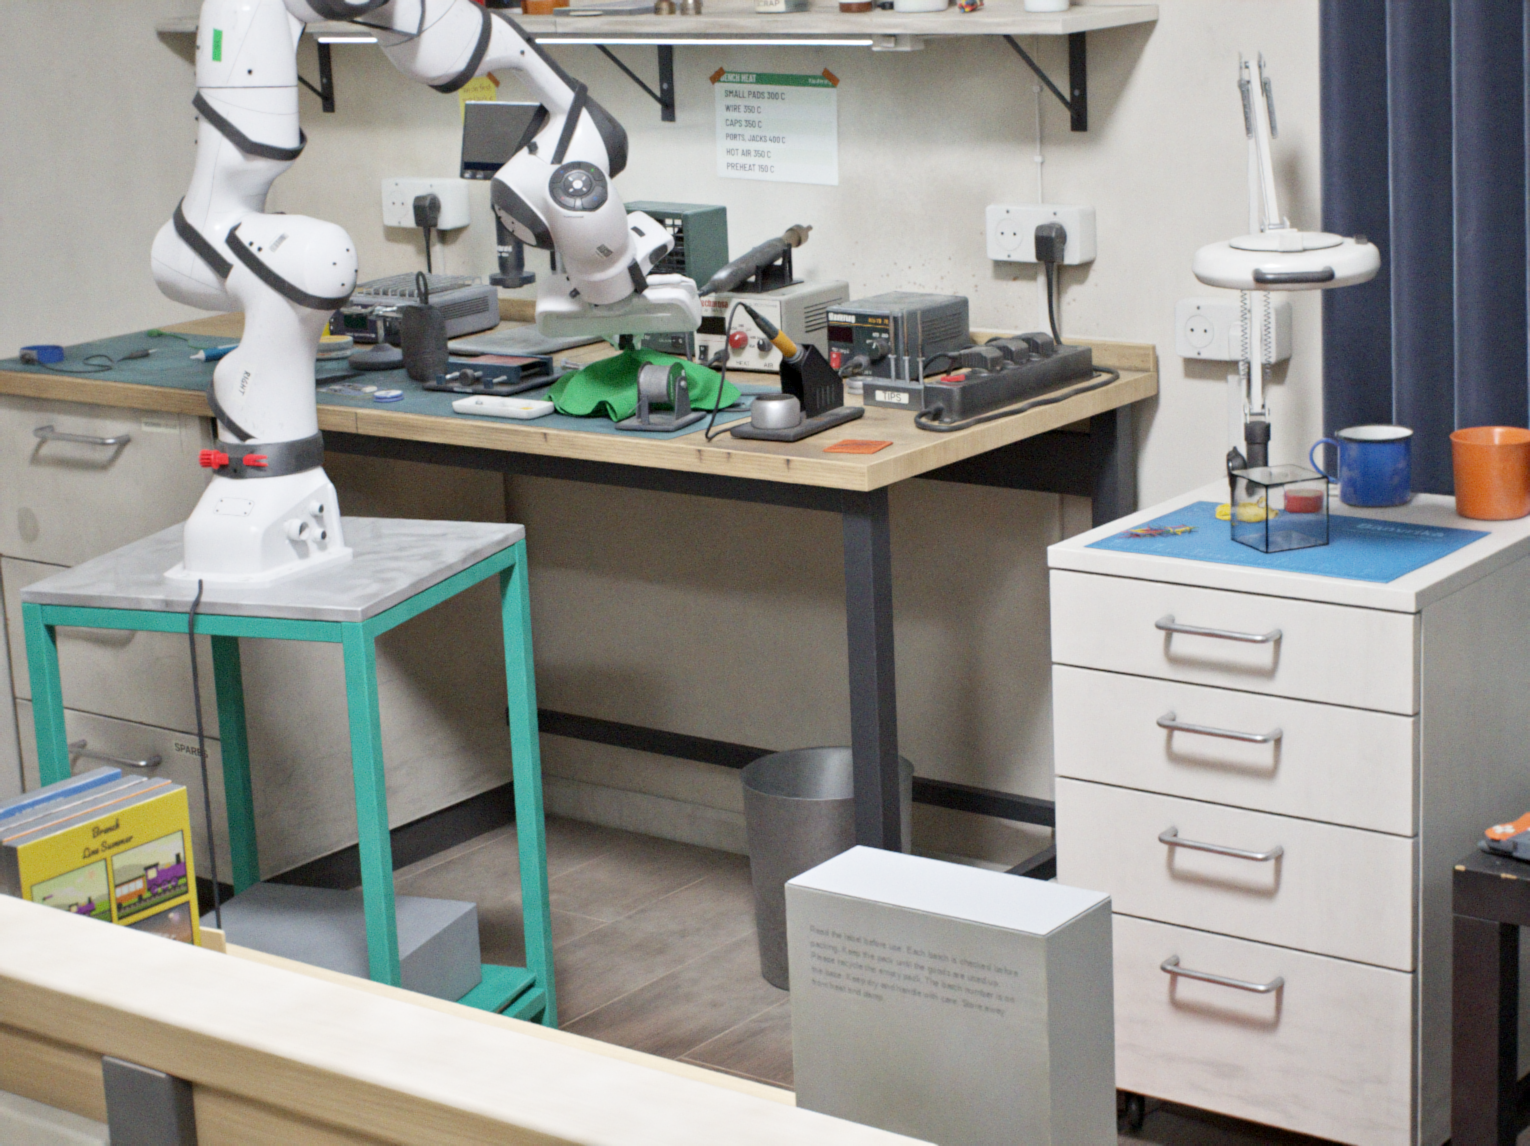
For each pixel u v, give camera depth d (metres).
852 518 3.444
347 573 3.331
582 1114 1.007
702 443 3.541
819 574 4.302
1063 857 3.380
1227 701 3.204
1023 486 3.957
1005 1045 0.999
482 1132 1.016
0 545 4.395
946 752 4.234
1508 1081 3.033
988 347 3.676
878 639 3.469
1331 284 2.949
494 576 4.578
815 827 3.859
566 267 3.575
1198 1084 3.335
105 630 4.291
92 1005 1.133
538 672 4.684
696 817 4.530
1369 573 3.116
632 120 4.329
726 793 4.502
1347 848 3.154
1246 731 3.198
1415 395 3.557
